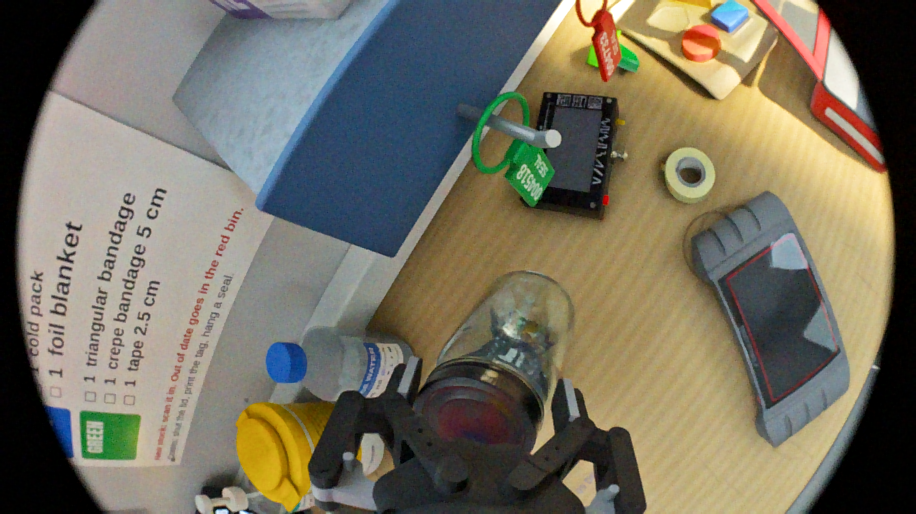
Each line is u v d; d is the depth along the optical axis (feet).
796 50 0.774
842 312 0.821
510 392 0.638
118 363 0.855
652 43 1.289
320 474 0.420
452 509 0.326
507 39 0.518
